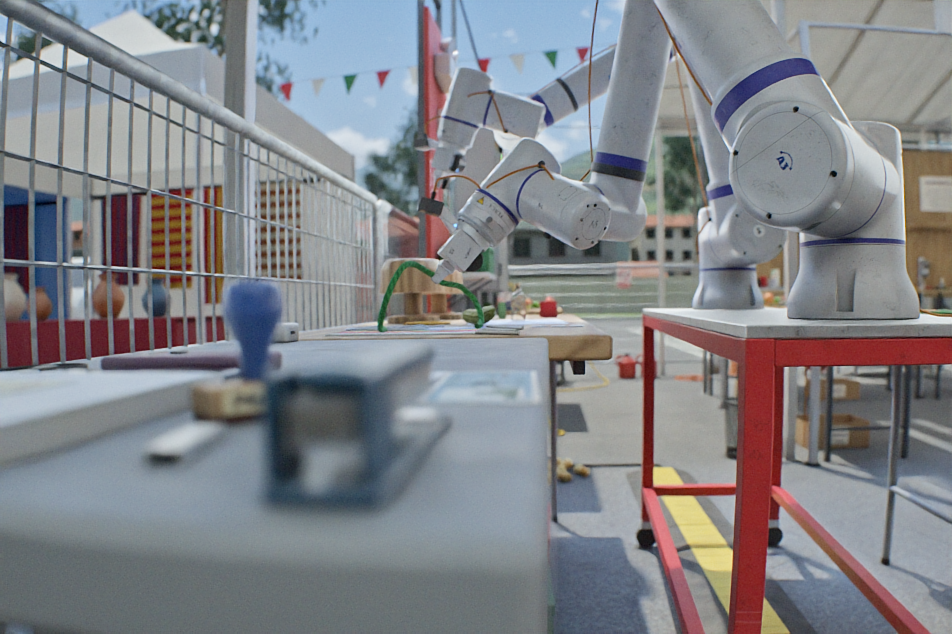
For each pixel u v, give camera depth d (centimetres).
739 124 82.7
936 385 482.5
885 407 456.3
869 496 251.9
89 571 16.0
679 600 128.2
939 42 533.3
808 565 189.2
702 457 334.5
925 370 674.1
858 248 88.4
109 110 83.0
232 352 54.9
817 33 544.0
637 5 112.1
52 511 16.7
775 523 206.0
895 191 87.4
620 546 215.6
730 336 85.7
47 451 23.5
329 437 17.8
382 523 16.3
